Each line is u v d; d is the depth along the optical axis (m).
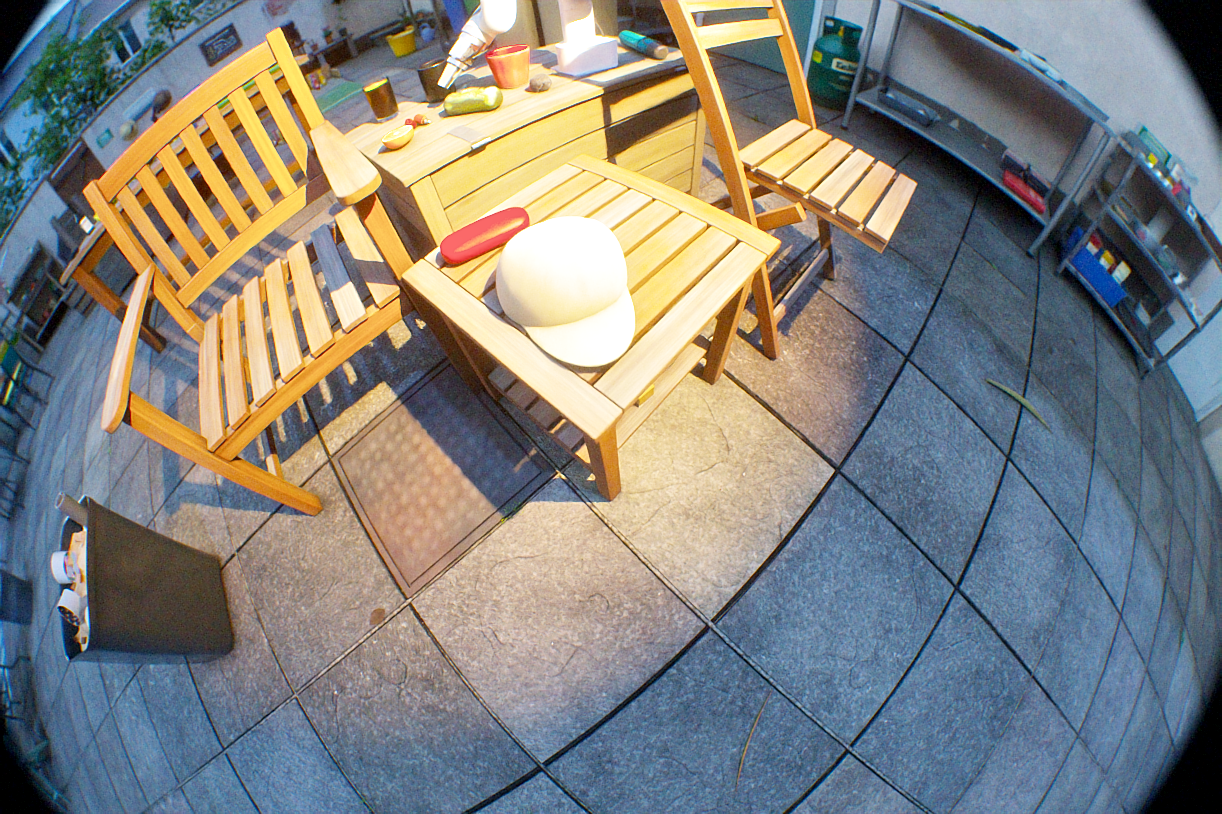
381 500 0.909
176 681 0.633
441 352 1.095
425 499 0.903
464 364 0.921
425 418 1.004
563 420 0.836
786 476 0.862
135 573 0.485
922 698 0.575
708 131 1.593
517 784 0.600
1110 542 0.577
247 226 0.677
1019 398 0.855
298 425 1.029
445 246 0.595
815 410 0.929
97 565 0.373
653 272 0.588
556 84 0.769
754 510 0.835
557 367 0.514
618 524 0.849
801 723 0.608
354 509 0.909
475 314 0.567
